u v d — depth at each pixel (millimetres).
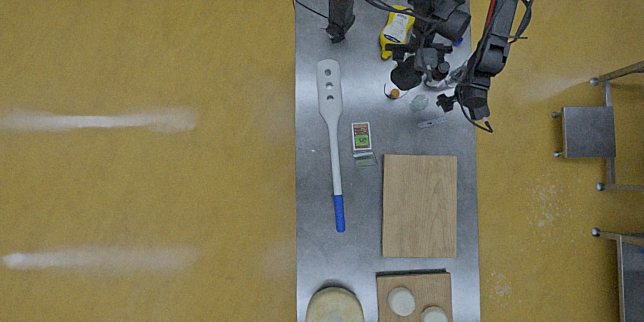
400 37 1083
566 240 1970
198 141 2000
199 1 2047
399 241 1070
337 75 1105
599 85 2022
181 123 2006
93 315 1943
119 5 2046
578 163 1995
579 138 1878
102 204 1979
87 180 1987
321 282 1092
